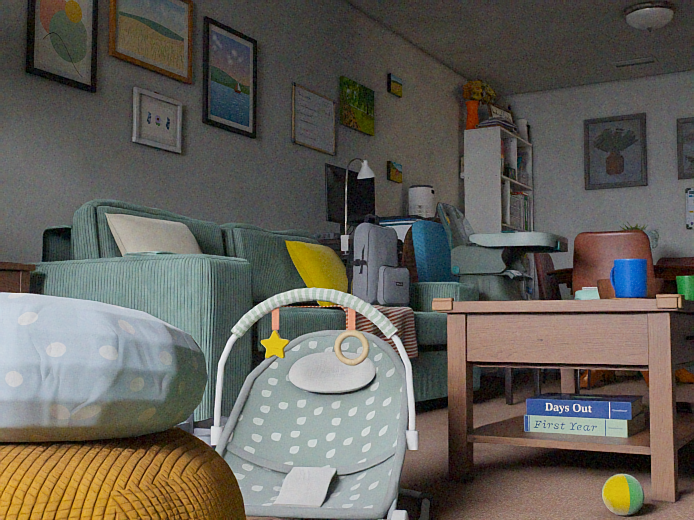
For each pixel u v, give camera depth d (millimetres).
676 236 6960
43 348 705
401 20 5844
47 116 3383
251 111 4541
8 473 691
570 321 2081
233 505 844
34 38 3314
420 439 3008
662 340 1966
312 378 1843
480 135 6933
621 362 2017
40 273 2804
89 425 731
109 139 3666
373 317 1658
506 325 2158
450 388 2210
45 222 3356
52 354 707
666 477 1943
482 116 7526
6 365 691
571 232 7378
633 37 6186
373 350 1915
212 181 4258
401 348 1650
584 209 7336
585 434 2180
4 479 685
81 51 3531
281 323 2817
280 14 4834
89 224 3089
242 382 2623
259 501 1568
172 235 3198
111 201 3203
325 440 1758
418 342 3721
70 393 712
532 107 7616
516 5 5569
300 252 4056
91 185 3569
